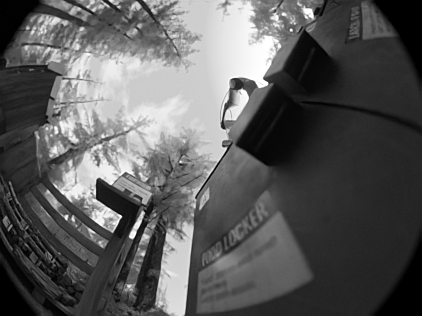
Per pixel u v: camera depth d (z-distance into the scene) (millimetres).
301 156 209
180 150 13091
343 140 128
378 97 61
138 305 2057
